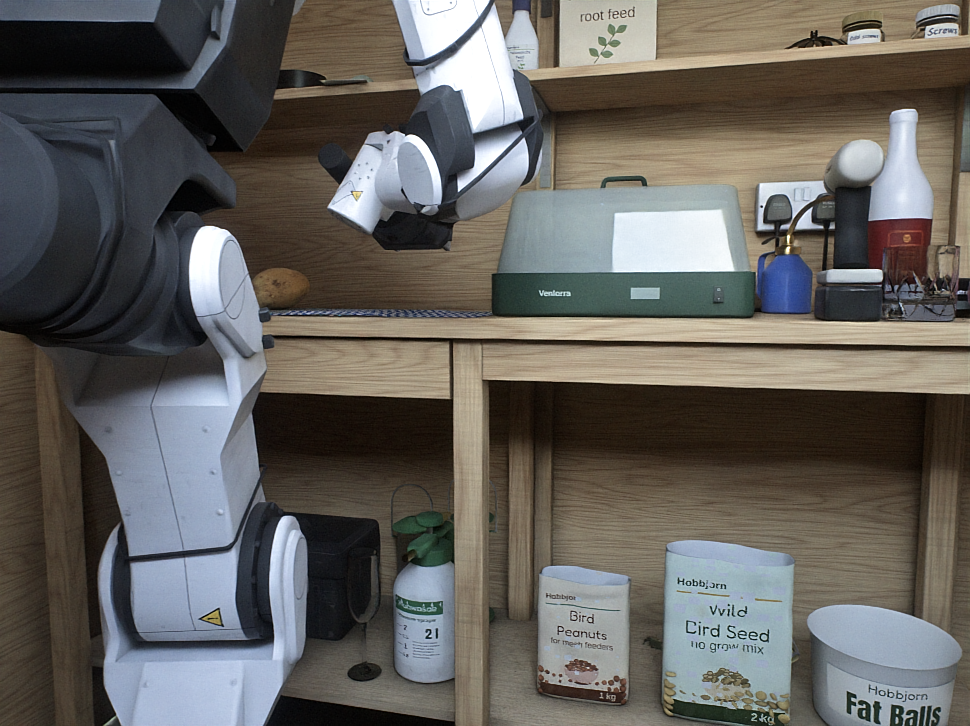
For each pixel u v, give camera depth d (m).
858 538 1.353
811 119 1.308
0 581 1.240
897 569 1.341
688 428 1.412
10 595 1.260
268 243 1.603
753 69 1.120
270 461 1.652
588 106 1.344
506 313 1.080
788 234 1.200
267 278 1.333
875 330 0.876
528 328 0.983
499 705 1.149
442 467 1.548
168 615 0.711
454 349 1.032
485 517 1.063
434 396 1.044
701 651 1.091
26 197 0.383
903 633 1.167
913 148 0.974
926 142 1.266
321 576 1.346
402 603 1.213
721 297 0.997
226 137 0.679
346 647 1.336
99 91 0.532
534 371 1.006
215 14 0.523
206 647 0.772
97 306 0.466
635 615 1.473
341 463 1.608
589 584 1.142
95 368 0.666
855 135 1.293
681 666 1.103
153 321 0.530
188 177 0.554
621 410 1.442
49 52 0.503
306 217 1.575
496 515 1.420
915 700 1.010
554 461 1.486
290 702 1.561
